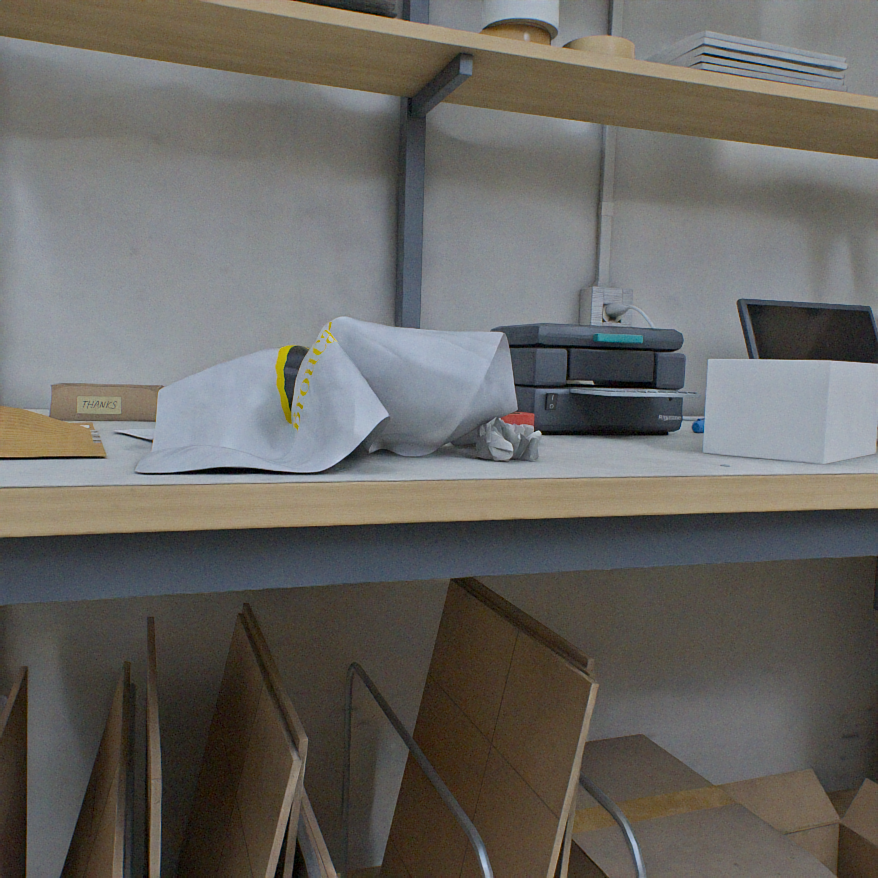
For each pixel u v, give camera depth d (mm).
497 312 1378
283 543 585
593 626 1491
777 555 726
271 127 1236
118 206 1179
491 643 1035
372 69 1130
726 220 1503
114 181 1175
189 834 1108
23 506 495
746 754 1626
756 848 1045
